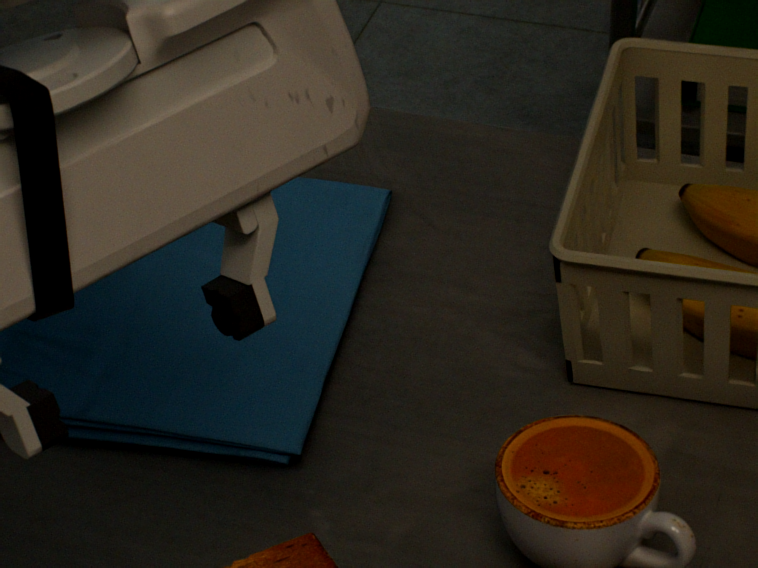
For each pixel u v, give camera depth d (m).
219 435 0.862
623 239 0.974
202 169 0.605
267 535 0.824
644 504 0.769
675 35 2.377
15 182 0.573
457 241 0.983
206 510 0.837
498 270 0.963
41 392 0.605
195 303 0.940
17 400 0.595
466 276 0.960
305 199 1.000
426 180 1.026
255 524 0.829
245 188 0.615
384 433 0.872
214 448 0.862
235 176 0.612
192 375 0.898
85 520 0.834
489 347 0.917
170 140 0.596
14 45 0.609
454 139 1.056
